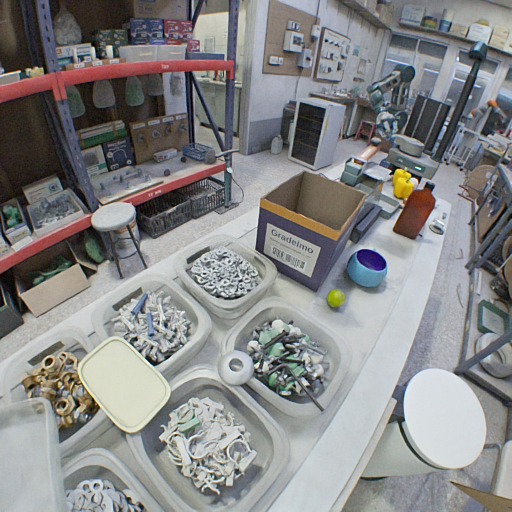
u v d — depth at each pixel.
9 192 1.410
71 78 0.886
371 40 4.100
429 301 1.669
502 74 3.268
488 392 1.153
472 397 0.595
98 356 0.358
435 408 0.573
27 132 1.336
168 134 1.996
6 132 1.218
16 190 1.450
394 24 4.051
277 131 3.558
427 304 1.646
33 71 0.748
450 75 3.982
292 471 0.323
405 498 0.794
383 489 0.830
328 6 2.728
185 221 2.056
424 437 0.519
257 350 0.418
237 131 3.861
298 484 0.306
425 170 1.214
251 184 2.689
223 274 0.539
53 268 1.471
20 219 1.207
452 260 2.069
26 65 1.089
